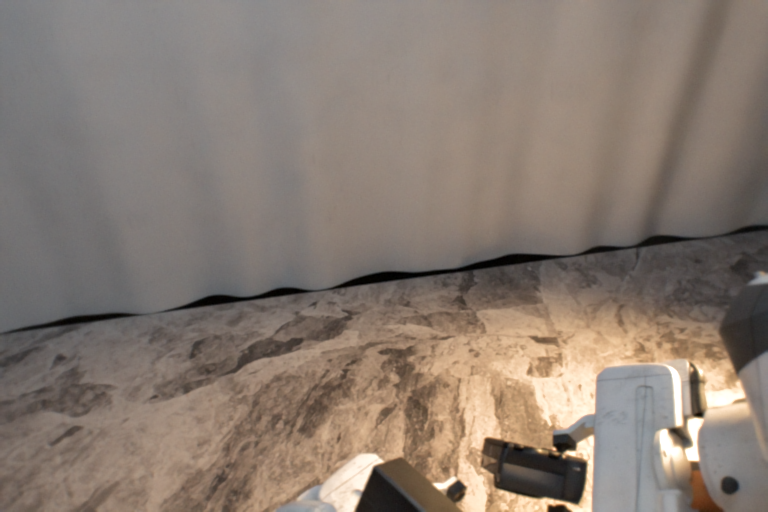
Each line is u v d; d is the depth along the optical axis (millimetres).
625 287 1085
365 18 827
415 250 1081
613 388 606
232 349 974
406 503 441
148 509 779
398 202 1020
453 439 856
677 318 1031
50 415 882
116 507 781
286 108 868
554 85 948
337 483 546
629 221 1133
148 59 802
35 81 785
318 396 908
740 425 487
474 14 848
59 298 999
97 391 913
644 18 906
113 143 849
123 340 987
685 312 1041
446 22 845
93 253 954
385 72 878
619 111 992
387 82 887
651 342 991
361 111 908
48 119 816
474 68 896
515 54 905
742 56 979
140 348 975
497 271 1115
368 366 950
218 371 942
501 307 1047
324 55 838
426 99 907
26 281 961
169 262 989
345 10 815
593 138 1007
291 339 990
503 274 1109
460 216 1052
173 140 876
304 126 885
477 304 1052
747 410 496
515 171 1036
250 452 839
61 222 914
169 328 1007
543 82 945
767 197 1179
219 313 1033
